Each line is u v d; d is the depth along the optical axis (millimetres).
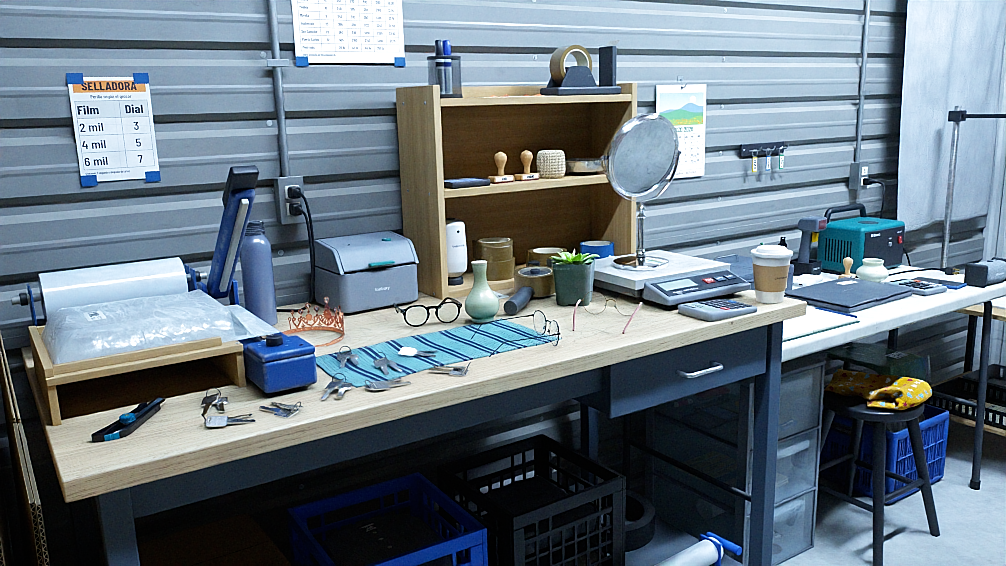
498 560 1856
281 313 1864
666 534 2214
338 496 1881
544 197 2282
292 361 1319
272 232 1915
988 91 3452
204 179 1810
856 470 2825
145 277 1630
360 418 1258
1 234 1615
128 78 1690
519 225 2251
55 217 1668
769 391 1865
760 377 1879
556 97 2033
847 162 3095
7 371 1145
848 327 2201
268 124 1886
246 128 1861
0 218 1622
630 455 2712
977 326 3857
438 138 1867
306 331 1706
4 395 1284
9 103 1587
